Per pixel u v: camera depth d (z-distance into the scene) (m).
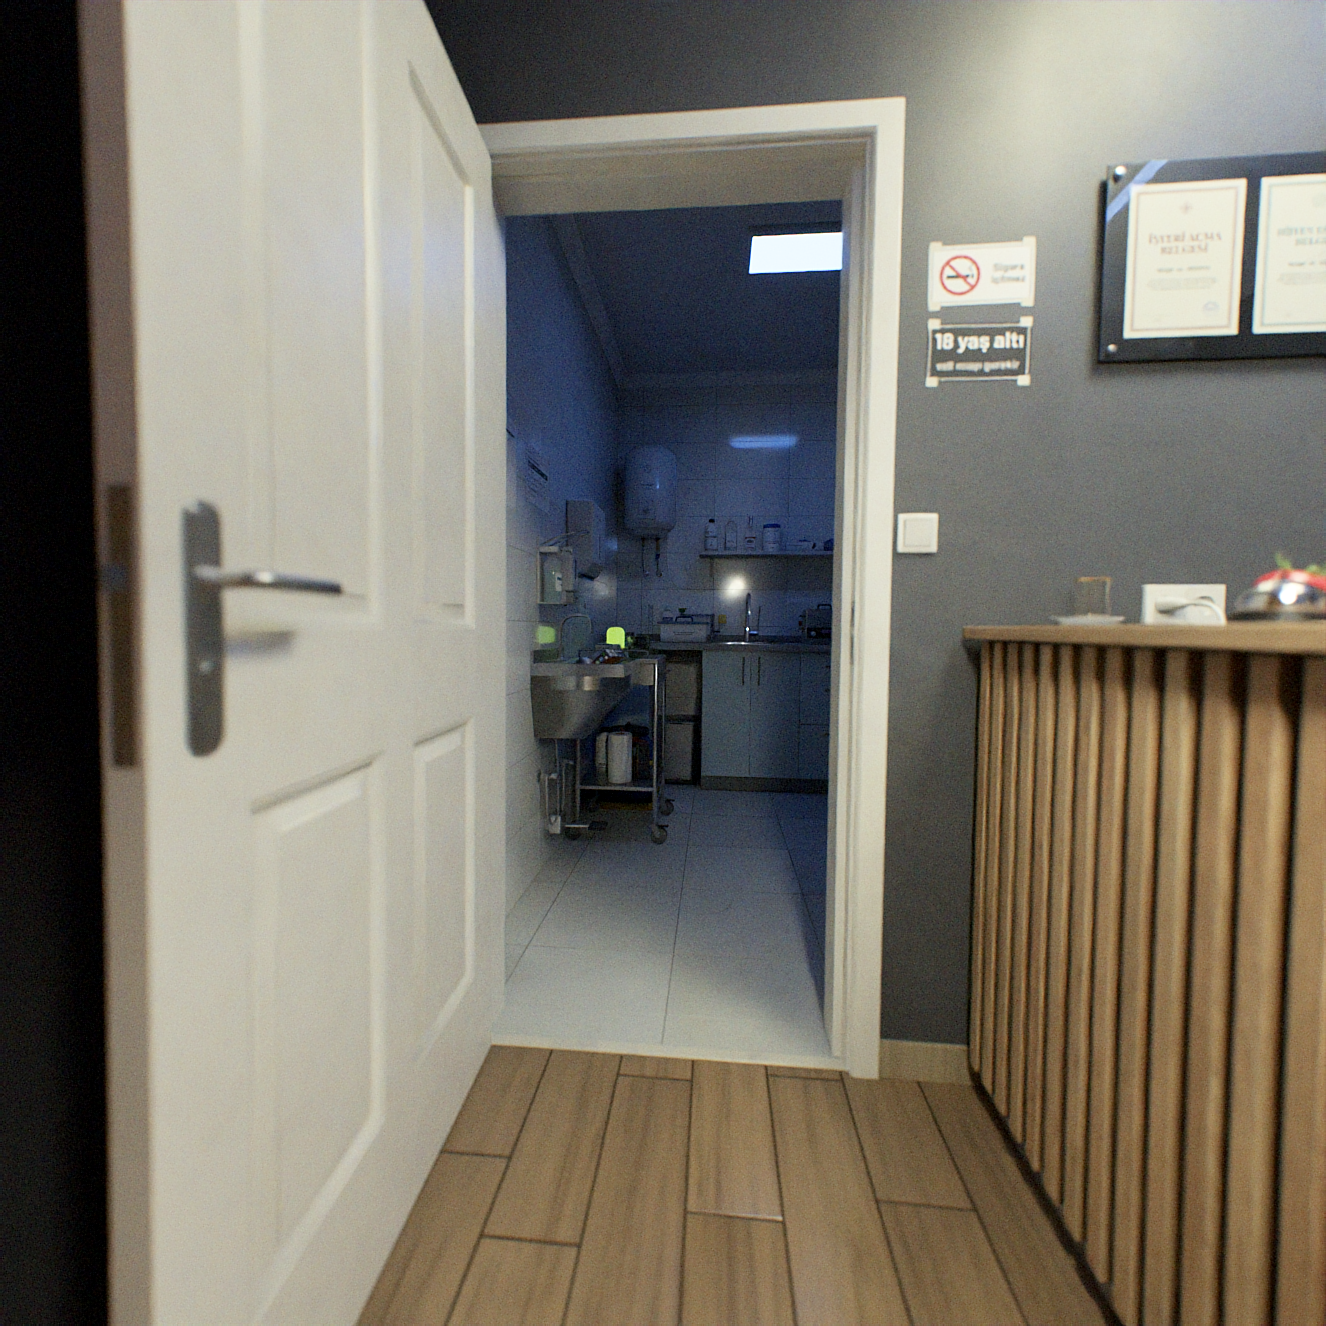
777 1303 0.877
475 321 1.230
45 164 0.618
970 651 1.277
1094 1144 0.860
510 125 1.304
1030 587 1.261
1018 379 1.247
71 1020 0.653
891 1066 1.314
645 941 1.869
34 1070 0.619
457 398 1.147
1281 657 0.589
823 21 1.256
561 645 2.444
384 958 0.901
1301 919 0.564
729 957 1.784
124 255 0.491
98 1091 0.684
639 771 2.844
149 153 0.503
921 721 1.291
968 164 1.242
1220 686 0.655
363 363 0.837
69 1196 0.656
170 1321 0.541
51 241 0.623
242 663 0.609
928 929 1.306
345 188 0.780
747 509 4.061
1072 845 0.938
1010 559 1.263
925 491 1.273
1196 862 0.685
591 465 3.264
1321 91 1.182
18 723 0.599
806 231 2.523
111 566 0.494
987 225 1.243
